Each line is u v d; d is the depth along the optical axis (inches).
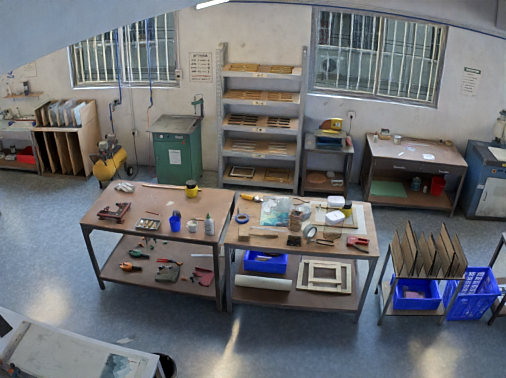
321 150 183.31
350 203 123.86
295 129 183.65
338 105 191.12
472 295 112.48
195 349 116.94
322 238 116.57
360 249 110.35
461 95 175.18
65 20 36.04
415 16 159.97
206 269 138.71
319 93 191.55
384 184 196.68
